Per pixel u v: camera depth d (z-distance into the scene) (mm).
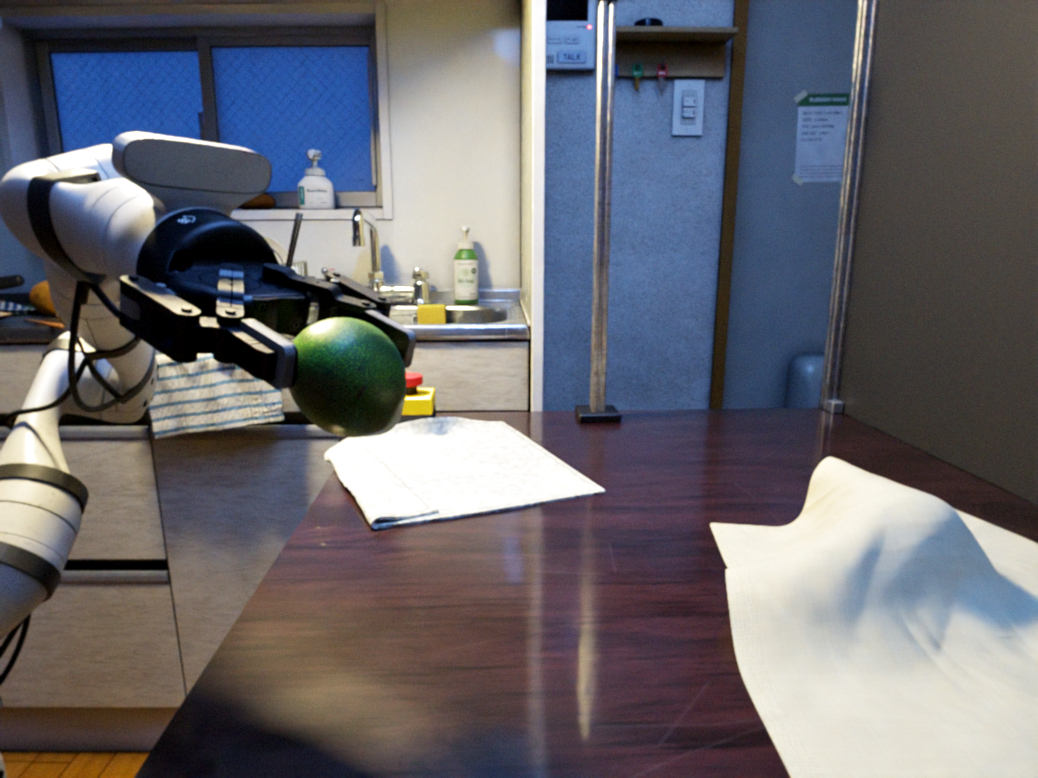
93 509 1138
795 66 1581
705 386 1632
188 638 1197
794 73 1584
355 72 1546
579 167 1511
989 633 416
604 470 747
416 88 1464
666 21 1445
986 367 705
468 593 485
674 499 662
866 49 900
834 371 1002
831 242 1677
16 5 1409
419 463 763
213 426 1056
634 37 1406
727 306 1576
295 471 1128
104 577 1164
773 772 318
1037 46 629
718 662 403
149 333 310
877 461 774
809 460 779
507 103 1474
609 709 363
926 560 432
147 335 312
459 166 1503
